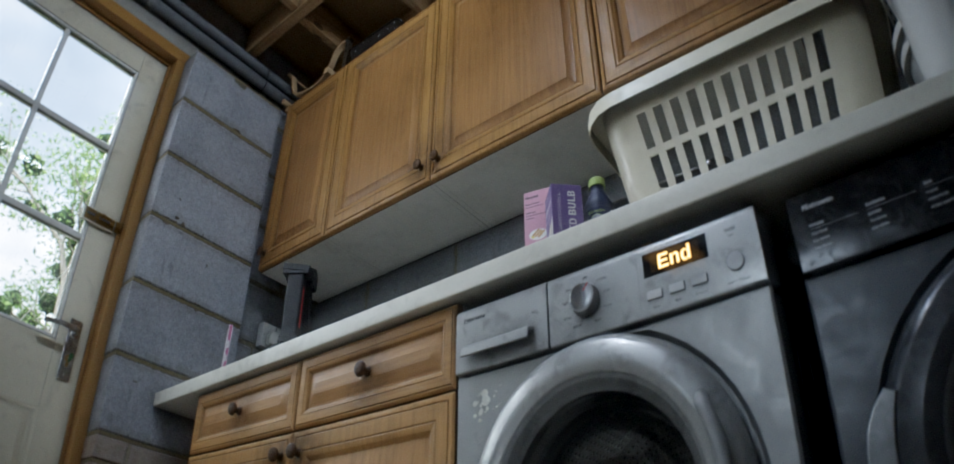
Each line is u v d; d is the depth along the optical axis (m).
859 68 0.967
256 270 2.509
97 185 2.088
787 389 0.815
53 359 1.804
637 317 0.992
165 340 1.992
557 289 1.111
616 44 1.652
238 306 2.271
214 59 2.609
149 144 2.253
